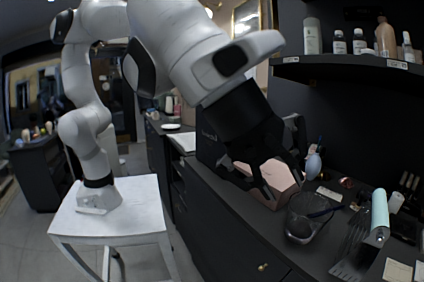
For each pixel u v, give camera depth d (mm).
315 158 402
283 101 668
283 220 282
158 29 126
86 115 364
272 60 384
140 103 2802
